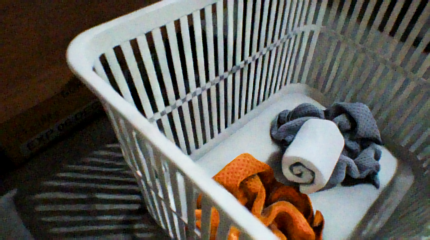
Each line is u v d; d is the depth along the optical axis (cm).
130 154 30.9
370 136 50.0
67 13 28.8
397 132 57.3
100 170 47.6
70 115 49.3
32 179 45.8
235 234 38.4
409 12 45.0
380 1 86.7
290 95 60.3
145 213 44.1
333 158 40.7
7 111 29.8
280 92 58.9
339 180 46.3
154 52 56.6
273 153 51.4
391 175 50.8
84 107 50.6
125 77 54.3
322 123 43.6
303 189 40.6
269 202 43.6
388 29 47.6
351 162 46.6
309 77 64.7
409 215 40.1
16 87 29.1
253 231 18.0
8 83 28.4
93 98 51.1
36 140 46.8
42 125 46.2
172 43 34.8
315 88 62.8
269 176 43.9
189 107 56.9
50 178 46.1
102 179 46.7
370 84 52.4
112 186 46.2
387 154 53.4
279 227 42.3
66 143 50.1
